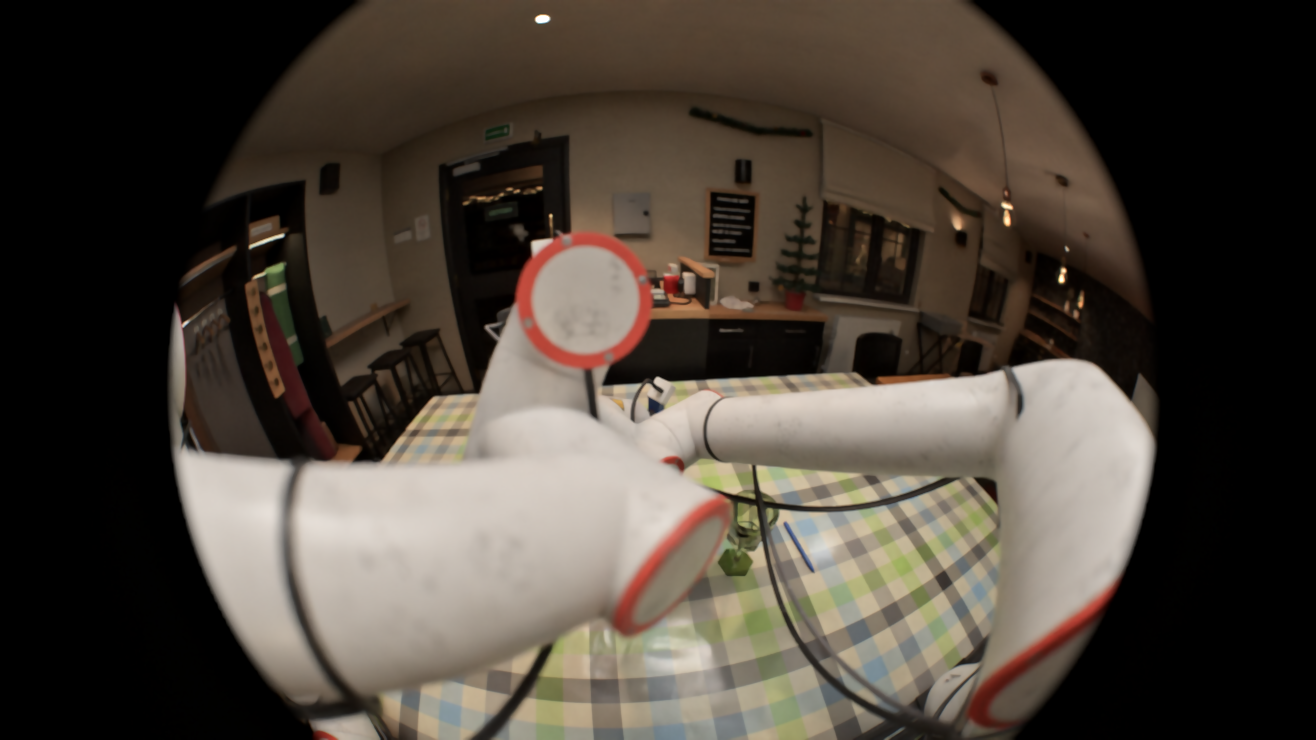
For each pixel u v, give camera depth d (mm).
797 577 481
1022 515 55
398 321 2093
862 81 877
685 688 314
